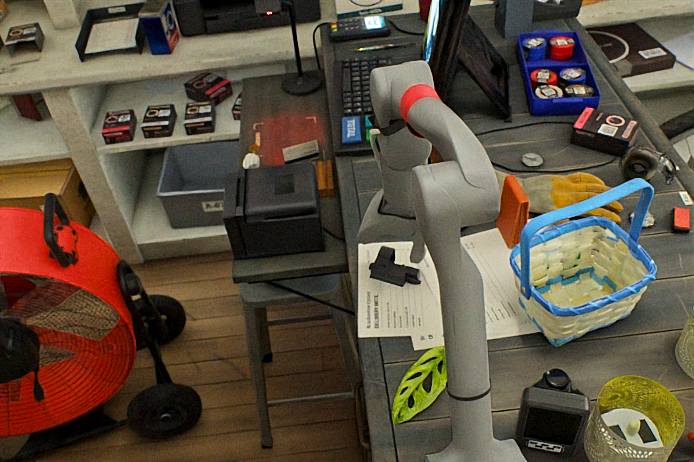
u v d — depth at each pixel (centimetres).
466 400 69.0
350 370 167.2
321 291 148.6
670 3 186.8
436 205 59.4
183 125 213.6
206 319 223.0
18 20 216.4
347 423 190.3
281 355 209.6
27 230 157.3
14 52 199.8
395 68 78.2
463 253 63.1
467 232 118.8
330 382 200.8
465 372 67.8
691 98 273.4
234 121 212.7
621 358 97.2
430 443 90.1
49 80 186.3
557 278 105.5
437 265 64.1
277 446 187.0
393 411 93.8
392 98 76.5
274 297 148.5
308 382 201.4
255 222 125.9
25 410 189.2
